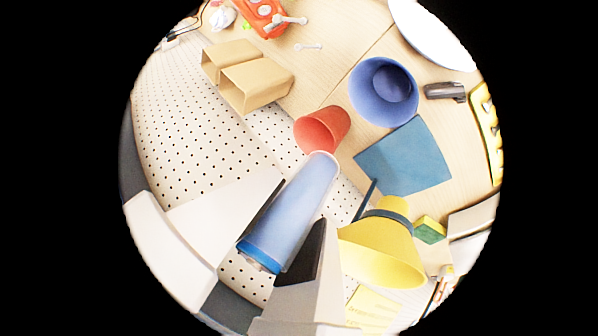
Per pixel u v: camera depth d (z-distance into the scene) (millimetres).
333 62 234
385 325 234
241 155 292
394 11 90
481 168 144
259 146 319
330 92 280
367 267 189
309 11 179
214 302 92
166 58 249
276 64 293
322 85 279
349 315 230
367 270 187
